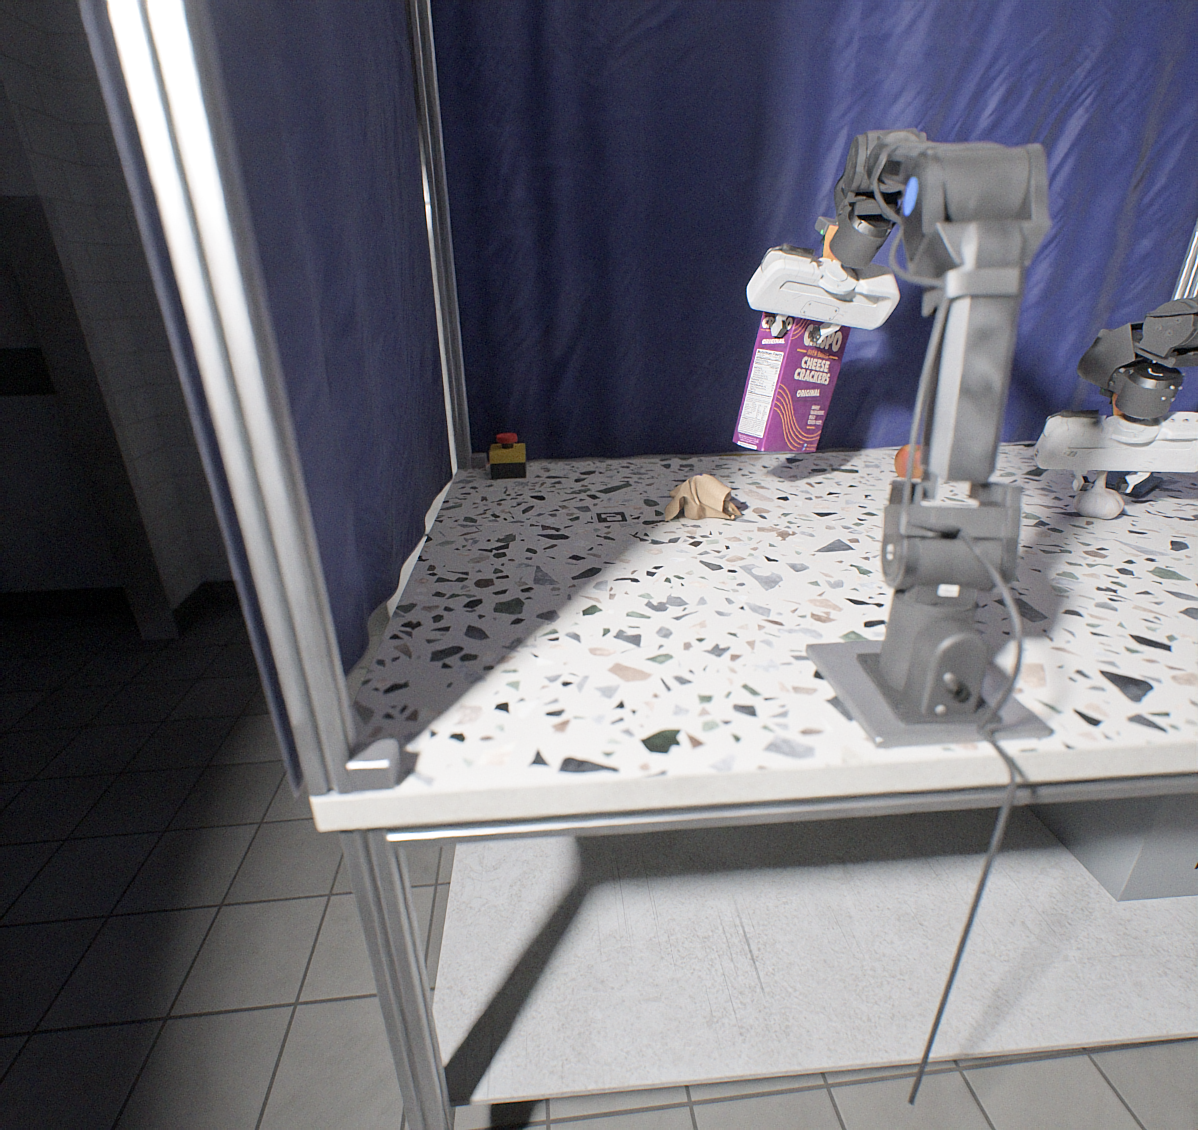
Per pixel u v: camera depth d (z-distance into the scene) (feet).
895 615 1.737
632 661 2.028
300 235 1.689
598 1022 2.515
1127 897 2.947
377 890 1.716
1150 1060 3.012
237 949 3.610
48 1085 3.003
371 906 1.704
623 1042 2.447
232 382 1.140
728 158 3.749
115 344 6.108
